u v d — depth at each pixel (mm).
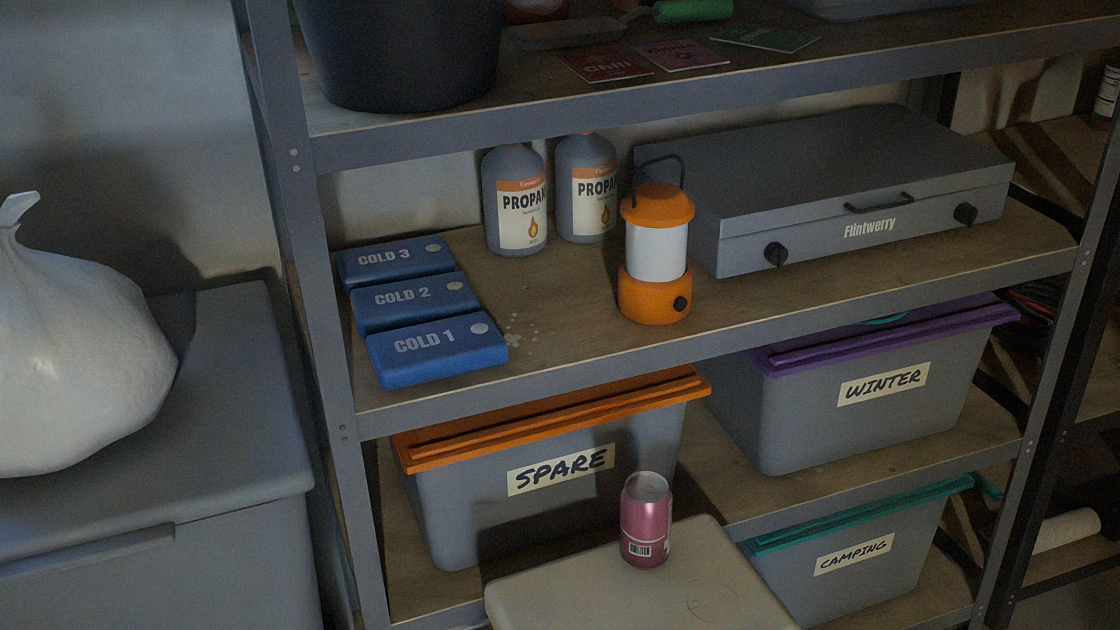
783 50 1204
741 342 1369
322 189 1534
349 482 1245
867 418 1642
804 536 1695
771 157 1569
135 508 1036
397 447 1345
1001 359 1925
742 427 1672
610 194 1532
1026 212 1621
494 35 1075
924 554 1911
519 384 1267
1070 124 1947
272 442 1124
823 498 1608
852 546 1796
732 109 1726
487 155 1489
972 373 1672
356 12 982
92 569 1057
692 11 1299
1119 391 1828
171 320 1358
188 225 1488
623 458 1484
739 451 1708
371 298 1371
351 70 1032
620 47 1241
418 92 1042
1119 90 1851
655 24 1327
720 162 1557
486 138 1080
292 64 965
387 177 1562
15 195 1012
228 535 1098
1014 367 1901
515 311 1394
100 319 1057
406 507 1609
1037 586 1998
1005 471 2273
